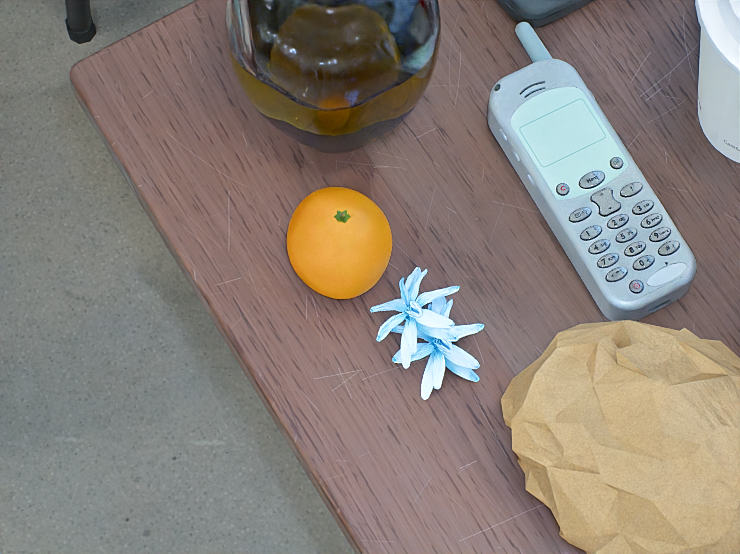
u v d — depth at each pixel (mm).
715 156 911
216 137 915
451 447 857
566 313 881
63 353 1659
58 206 1711
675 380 789
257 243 895
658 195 903
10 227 1704
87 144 1734
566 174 882
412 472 853
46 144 1734
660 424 778
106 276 1686
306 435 859
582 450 785
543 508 846
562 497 794
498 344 875
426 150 913
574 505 791
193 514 1605
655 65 929
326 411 864
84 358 1657
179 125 918
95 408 1640
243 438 1629
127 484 1614
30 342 1663
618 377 795
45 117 1745
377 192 904
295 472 1618
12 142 1735
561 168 883
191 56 932
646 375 788
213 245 894
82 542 1596
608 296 861
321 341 876
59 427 1633
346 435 859
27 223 1705
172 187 906
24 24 1781
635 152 912
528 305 883
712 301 883
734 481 777
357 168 909
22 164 1727
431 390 863
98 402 1642
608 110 920
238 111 921
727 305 882
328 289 855
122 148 913
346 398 866
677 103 922
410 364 872
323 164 910
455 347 865
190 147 913
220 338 1664
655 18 939
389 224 898
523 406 803
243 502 1608
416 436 859
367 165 910
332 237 841
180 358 1657
